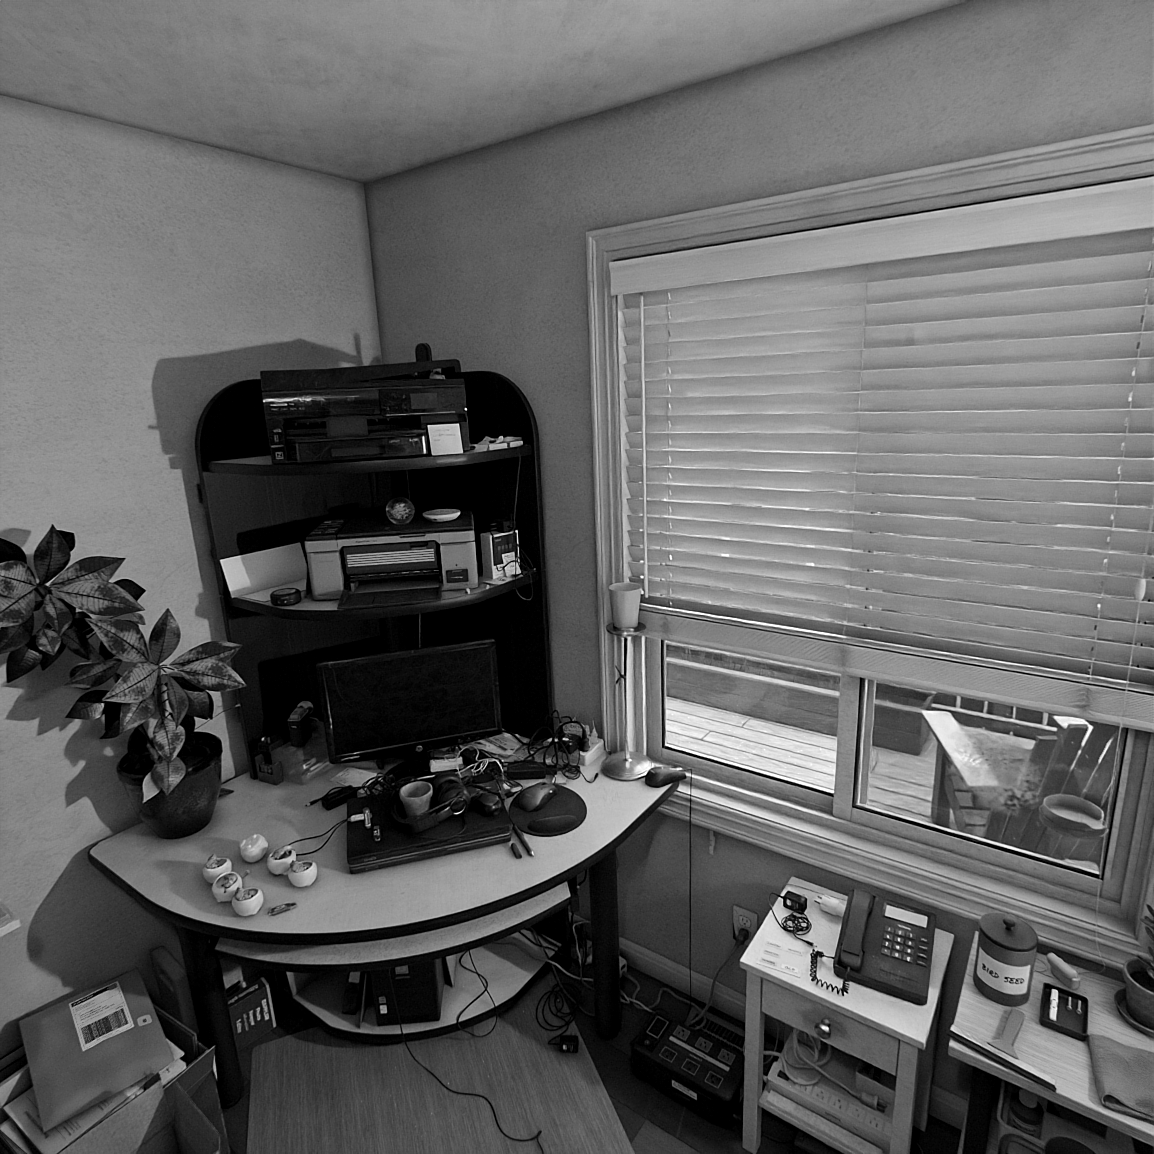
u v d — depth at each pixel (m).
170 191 1.780
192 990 1.790
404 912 1.511
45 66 1.378
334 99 1.586
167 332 1.812
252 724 2.036
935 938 1.646
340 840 1.765
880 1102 1.661
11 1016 1.704
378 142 1.867
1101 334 1.276
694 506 1.823
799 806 1.920
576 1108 1.855
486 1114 1.850
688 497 1.842
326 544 1.813
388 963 1.541
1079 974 1.496
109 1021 1.695
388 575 1.883
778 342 1.614
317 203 2.106
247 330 1.979
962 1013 1.416
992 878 1.643
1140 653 1.355
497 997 2.085
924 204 1.378
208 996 1.796
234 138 1.797
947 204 1.355
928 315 1.438
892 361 1.493
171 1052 1.660
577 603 2.109
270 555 2.015
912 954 1.532
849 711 1.767
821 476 1.621
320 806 1.916
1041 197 1.246
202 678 1.702
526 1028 2.094
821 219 1.488
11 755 1.643
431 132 1.811
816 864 1.825
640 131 1.677
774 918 1.727
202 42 1.311
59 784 1.730
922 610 1.574
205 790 1.783
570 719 2.153
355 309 2.252
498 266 2.000
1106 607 1.372
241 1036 2.065
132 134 1.698
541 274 1.924
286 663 2.103
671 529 1.893
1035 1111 1.478
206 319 1.886
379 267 2.267
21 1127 1.512
